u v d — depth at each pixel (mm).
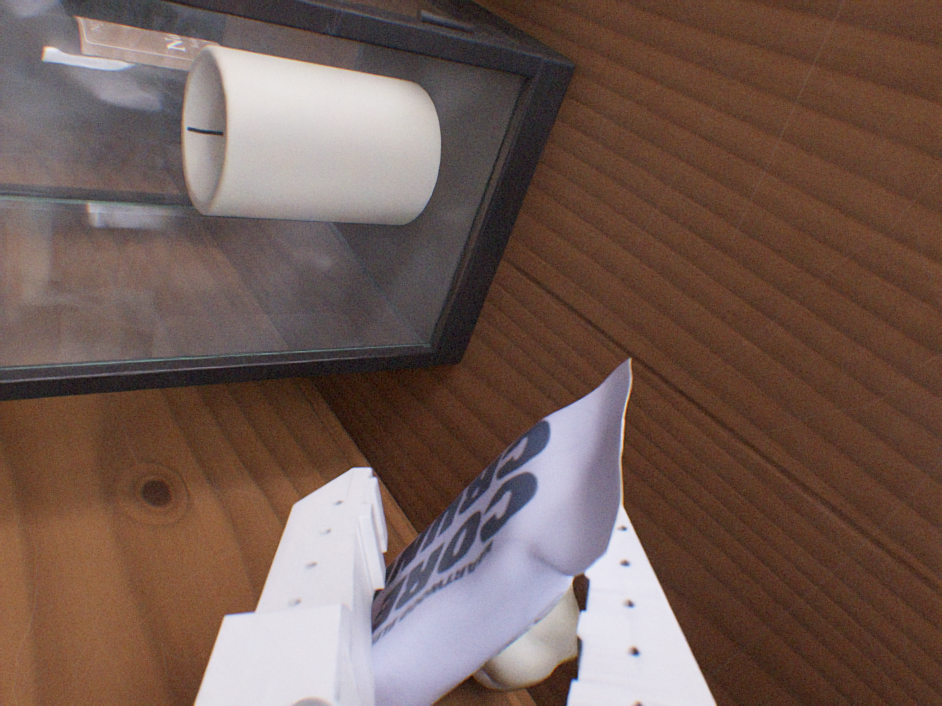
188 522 318
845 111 180
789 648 198
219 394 406
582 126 253
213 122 279
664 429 229
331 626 104
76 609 268
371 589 150
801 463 193
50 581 275
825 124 184
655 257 229
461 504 155
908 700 174
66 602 269
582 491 124
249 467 360
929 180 166
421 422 345
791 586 197
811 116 187
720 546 215
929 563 169
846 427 183
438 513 337
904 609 174
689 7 215
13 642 251
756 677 207
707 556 218
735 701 213
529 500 126
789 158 192
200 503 330
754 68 199
